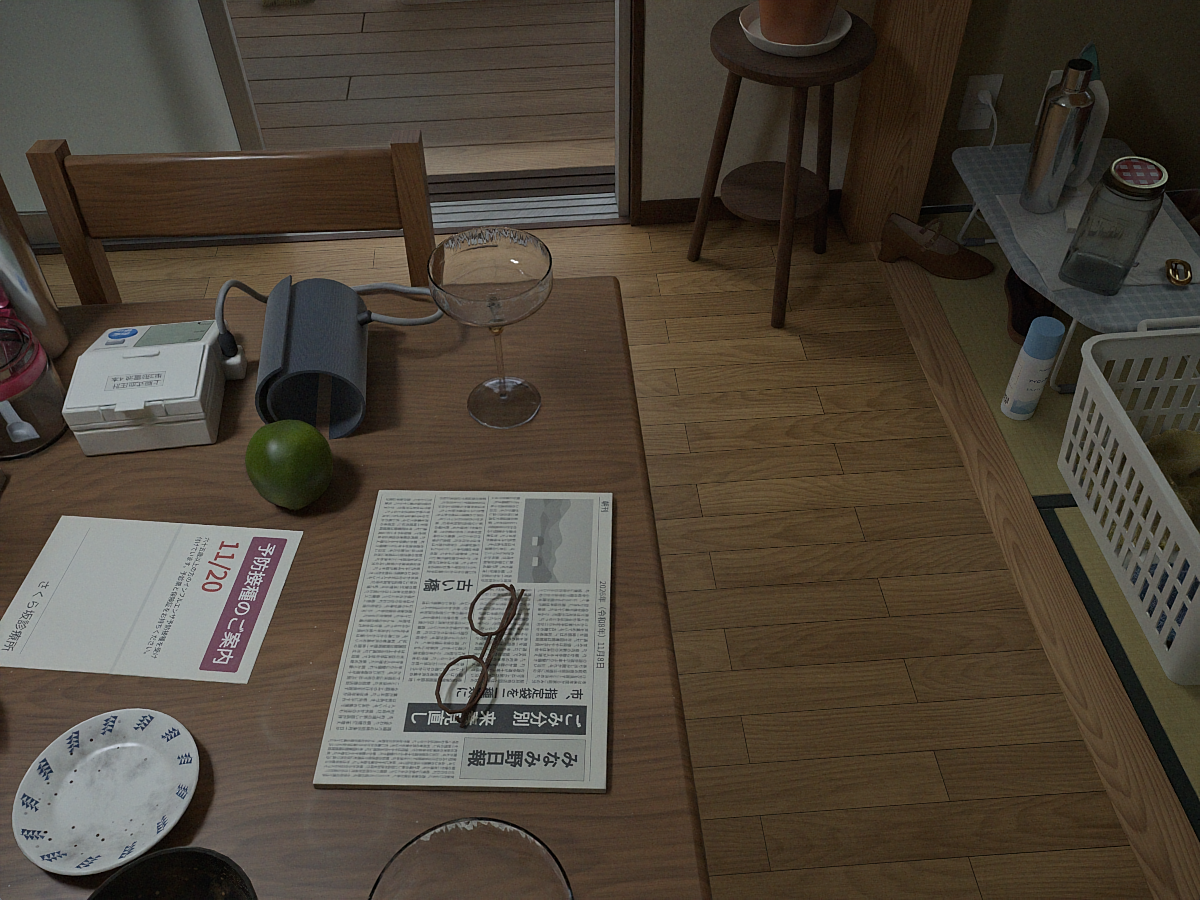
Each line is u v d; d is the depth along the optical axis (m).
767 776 1.506
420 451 0.977
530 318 1.105
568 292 1.134
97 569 0.889
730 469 1.907
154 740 0.769
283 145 2.682
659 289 2.265
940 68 2.083
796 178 1.973
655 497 1.865
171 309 1.123
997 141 2.351
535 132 2.709
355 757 0.762
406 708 0.788
